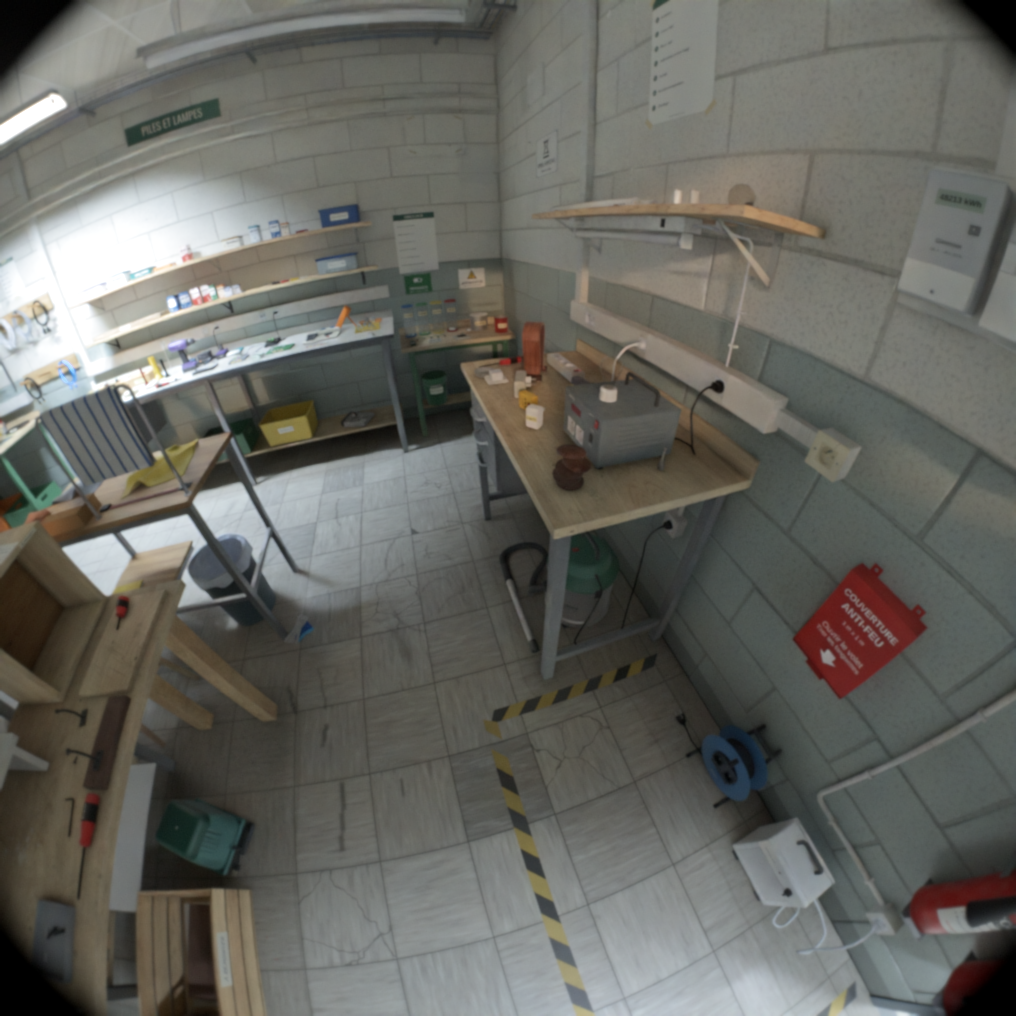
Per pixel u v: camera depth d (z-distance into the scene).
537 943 0.715
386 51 1.448
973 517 0.396
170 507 0.948
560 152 1.367
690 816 0.970
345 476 2.512
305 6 0.785
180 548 1.463
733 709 1.107
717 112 0.625
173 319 2.005
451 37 1.434
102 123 1.037
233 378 2.437
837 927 0.587
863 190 0.423
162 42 0.642
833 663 0.671
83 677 0.577
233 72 1.223
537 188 1.694
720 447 0.983
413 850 0.920
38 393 1.765
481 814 1.018
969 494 0.400
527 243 2.027
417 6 0.906
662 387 1.208
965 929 0.219
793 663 0.842
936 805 0.421
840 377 0.605
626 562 1.746
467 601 1.703
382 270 2.367
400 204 2.119
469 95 1.733
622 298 1.290
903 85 0.263
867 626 0.584
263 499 2.330
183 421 2.459
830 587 0.715
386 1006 0.553
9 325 1.359
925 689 0.486
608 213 0.828
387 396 2.984
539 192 1.684
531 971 0.653
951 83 0.197
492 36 1.529
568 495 0.864
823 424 0.671
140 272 1.622
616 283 1.304
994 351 0.317
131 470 0.859
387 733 1.224
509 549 1.917
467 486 2.388
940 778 0.426
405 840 0.943
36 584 0.619
